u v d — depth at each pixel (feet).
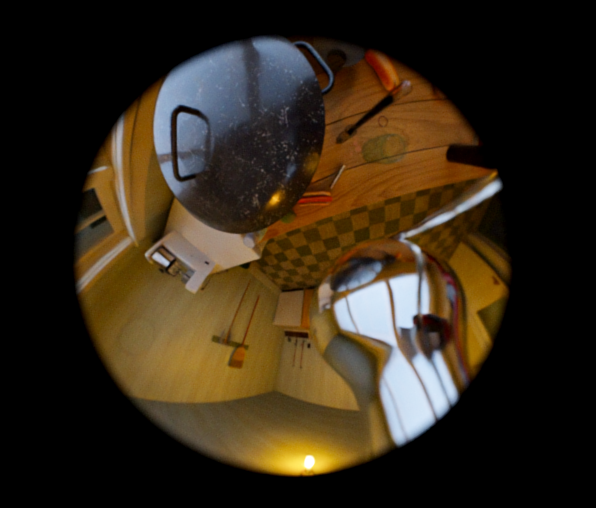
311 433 1.451
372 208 3.551
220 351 3.569
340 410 2.762
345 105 0.499
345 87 0.379
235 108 0.208
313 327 0.239
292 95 0.194
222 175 0.396
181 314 2.847
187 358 2.344
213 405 1.897
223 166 0.365
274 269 7.250
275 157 0.361
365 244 0.253
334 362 0.168
